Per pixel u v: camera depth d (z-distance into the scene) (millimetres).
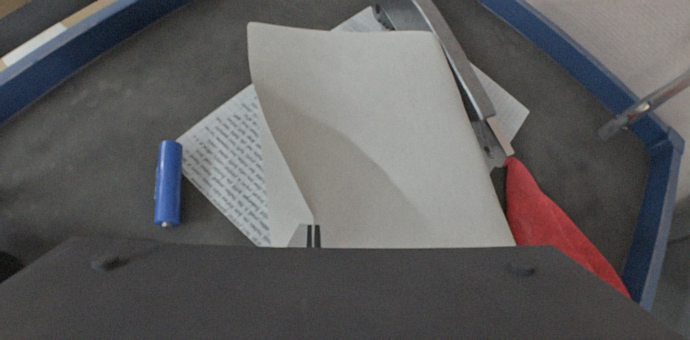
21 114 197
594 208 264
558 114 299
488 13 339
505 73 304
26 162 186
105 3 1020
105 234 182
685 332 246
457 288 65
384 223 181
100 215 186
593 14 300
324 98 198
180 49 243
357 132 197
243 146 222
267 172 207
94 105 211
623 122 273
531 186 248
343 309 58
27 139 192
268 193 199
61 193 185
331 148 185
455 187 188
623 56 306
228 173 213
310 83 198
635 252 247
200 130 220
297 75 197
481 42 315
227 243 196
